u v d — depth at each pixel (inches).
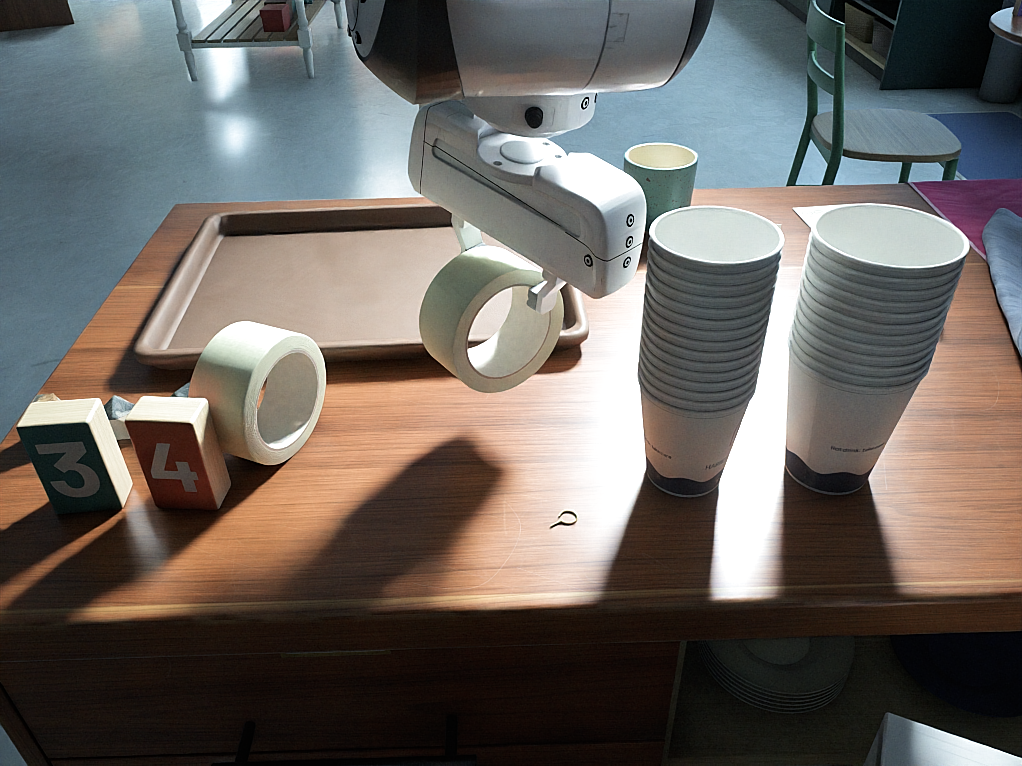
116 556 23.20
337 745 26.90
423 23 14.30
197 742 26.63
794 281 34.87
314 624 21.52
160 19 236.02
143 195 134.95
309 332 32.21
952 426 27.00
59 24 232.28
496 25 14.82
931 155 94.49
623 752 27.49
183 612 21.58
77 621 21.46
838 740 30.07
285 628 21.59
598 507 24.35
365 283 35.26
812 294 21.49
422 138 24.32
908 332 20.57
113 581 22.47
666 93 172.26
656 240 20.49
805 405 23.06
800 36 206.59
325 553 23.12
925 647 32.82
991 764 18.73
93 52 208.16
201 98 176.01
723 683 31.31
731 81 177.94
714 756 29.68
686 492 24.39
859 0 182.09
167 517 24.39
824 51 195.18
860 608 21.59
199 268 36.35
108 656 22.10
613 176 21.63
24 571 22.83
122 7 249.73
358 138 154.43
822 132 101.01
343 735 26.58
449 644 22.11
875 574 22.12
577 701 25.76
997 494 24.45
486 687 25.24
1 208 131.88
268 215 39.22
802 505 24.25
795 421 23.84
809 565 22.41
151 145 153.63
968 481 24.92
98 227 125.49
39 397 27.09
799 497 24.51
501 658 24.43
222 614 21.51
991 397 28.20
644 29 15.66
